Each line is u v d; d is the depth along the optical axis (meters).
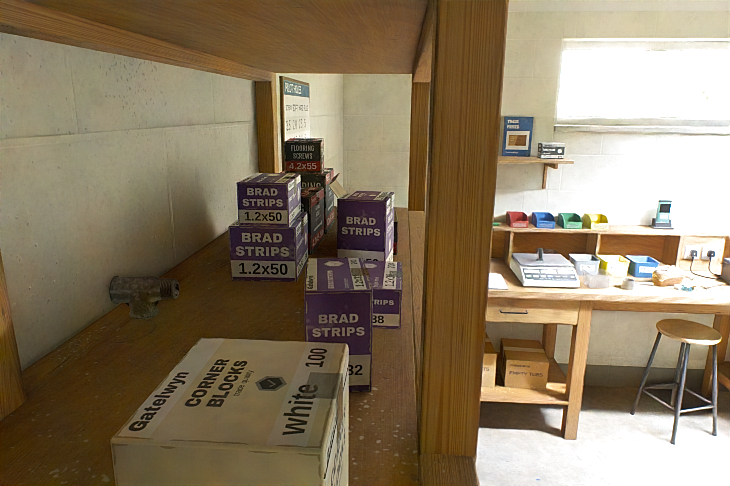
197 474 0.215
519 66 3.094
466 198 0.346
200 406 0.239
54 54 0.556
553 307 2.783
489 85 0.328
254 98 1.307
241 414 0.233
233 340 0.307
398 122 3.224
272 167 1.341
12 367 0.443
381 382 0.496
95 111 0.633
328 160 2.650
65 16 0.500
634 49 3.131
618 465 2.758
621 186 3.219
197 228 0.962
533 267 2.888
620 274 2.997
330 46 0.744
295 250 0.768
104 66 0.650
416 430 0.422
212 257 0.904
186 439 0.215
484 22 0.319
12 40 0.496
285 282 0.778
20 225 0.513
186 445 0.213
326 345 0.302
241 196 0.751
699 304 2.733
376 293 0.606
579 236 3.297
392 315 0.612
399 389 0.484
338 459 0.264
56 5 0.461
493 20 0.319
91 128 0.626
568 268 2.876
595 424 3.117
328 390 0.254
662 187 3.203
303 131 1.897
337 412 0.247
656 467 2.745
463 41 0.323
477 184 0.344
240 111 1.197
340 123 3.116
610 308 2.774
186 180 0.907
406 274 0.821
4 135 0.490
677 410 2.910
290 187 0.763
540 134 3.179
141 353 0.549
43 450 0.393
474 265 0.357
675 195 3.209
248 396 0.248
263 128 1.318
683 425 3.116
